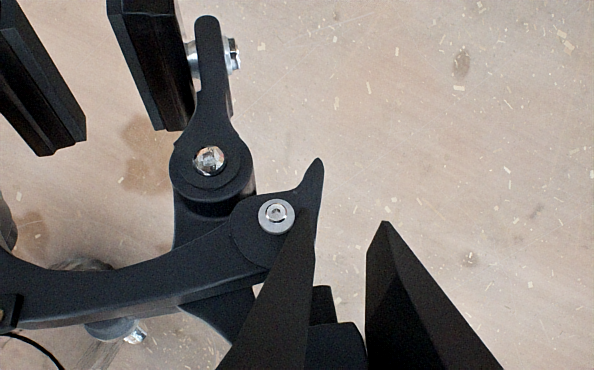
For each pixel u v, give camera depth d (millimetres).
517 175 325
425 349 88
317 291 113
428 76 313
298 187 126
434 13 304
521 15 301
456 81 313
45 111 149
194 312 123
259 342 79
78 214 349
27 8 318
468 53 308
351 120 322
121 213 347
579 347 351
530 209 330
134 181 341
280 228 120
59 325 119
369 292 112
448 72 312
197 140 129
